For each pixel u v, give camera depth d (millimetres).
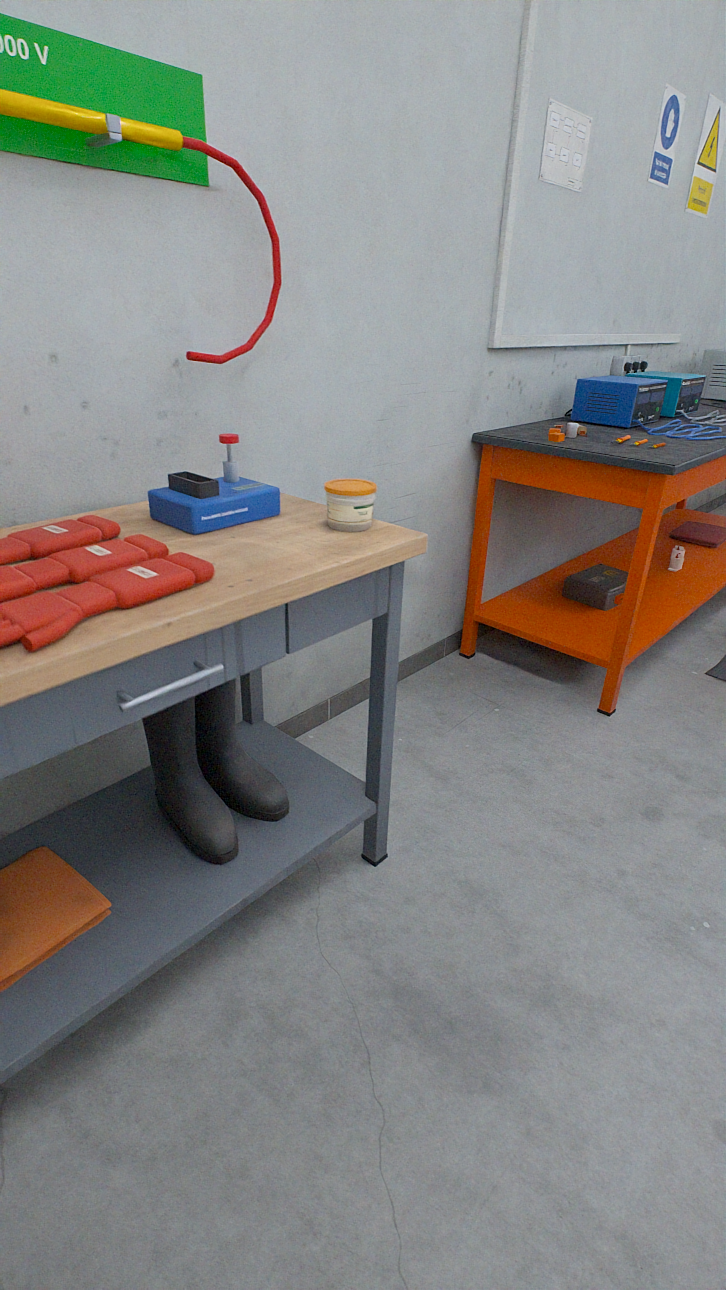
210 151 1278
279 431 1699
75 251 1216
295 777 1658
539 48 1941
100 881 1343
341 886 1605
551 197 2219
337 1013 1315
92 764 1612
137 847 1430
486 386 2300
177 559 1050
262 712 1875
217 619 983
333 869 1653
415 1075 1212
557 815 1854
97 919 1245
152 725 1390
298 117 1453
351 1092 1183
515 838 1768
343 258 1669
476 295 2099
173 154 1281
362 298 1757
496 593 2851
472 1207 1035
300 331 1645
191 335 1437
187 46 1242
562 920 1532
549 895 1597
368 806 1568
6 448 1239
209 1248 982
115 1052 1235
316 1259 974
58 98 1116
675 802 1918
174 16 1209
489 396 2333
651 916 1549
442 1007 1332
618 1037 1286
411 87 1650
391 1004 1335
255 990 1355
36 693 842
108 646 862
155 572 996
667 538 3555
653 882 1643
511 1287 951
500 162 1979
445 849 1725
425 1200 1042
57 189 1163
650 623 2555
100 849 1422
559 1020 1314
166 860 1399
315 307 1655
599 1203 1044
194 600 982
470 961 1429
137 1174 1063
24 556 1103
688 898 1600
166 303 1373
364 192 1649
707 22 2587
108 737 1621
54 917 1216
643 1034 1293
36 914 1220
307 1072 1212
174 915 1273
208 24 1256
